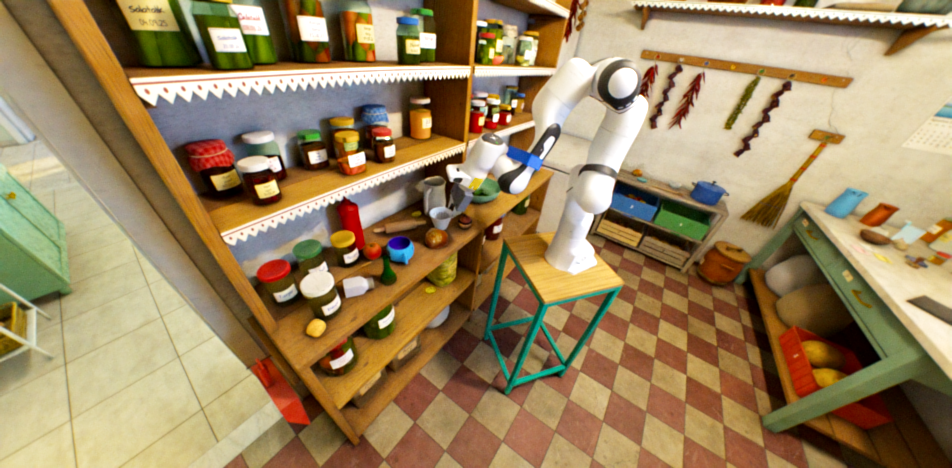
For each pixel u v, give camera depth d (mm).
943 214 1480
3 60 363
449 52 961
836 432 1152
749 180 1996
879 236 1406
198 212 484
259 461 1071
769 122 1783
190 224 654
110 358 1328
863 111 1504
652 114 2193
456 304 1726
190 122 577
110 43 441
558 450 1208
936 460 1072
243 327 880
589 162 801
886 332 997
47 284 1510
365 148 977
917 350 871
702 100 1954
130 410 1154
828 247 1471
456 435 1231
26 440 1018
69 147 447
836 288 1307
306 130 762
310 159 763
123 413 1141
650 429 1301
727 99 1865
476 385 1433
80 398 1165
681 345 1726
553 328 1774
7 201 1509
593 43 2203
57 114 422
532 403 1377
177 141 572
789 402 1266
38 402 1130
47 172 2893
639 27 1974
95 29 310
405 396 1354
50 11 381
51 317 1471
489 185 1527
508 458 1171
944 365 775
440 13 908
